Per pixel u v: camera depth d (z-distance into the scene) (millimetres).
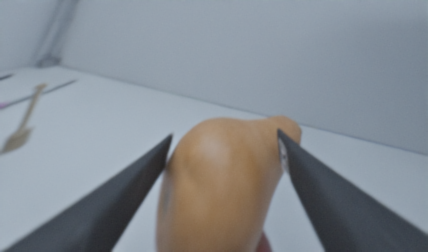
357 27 274
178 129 233
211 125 93
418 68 234
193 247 54
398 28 256
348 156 198
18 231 119
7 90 323
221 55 334
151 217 130
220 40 345
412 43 245
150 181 67
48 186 150
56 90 332
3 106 264
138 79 379
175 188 68
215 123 95
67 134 214
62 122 237
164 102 303
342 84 255
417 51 240
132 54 409
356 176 172
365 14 276
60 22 511
